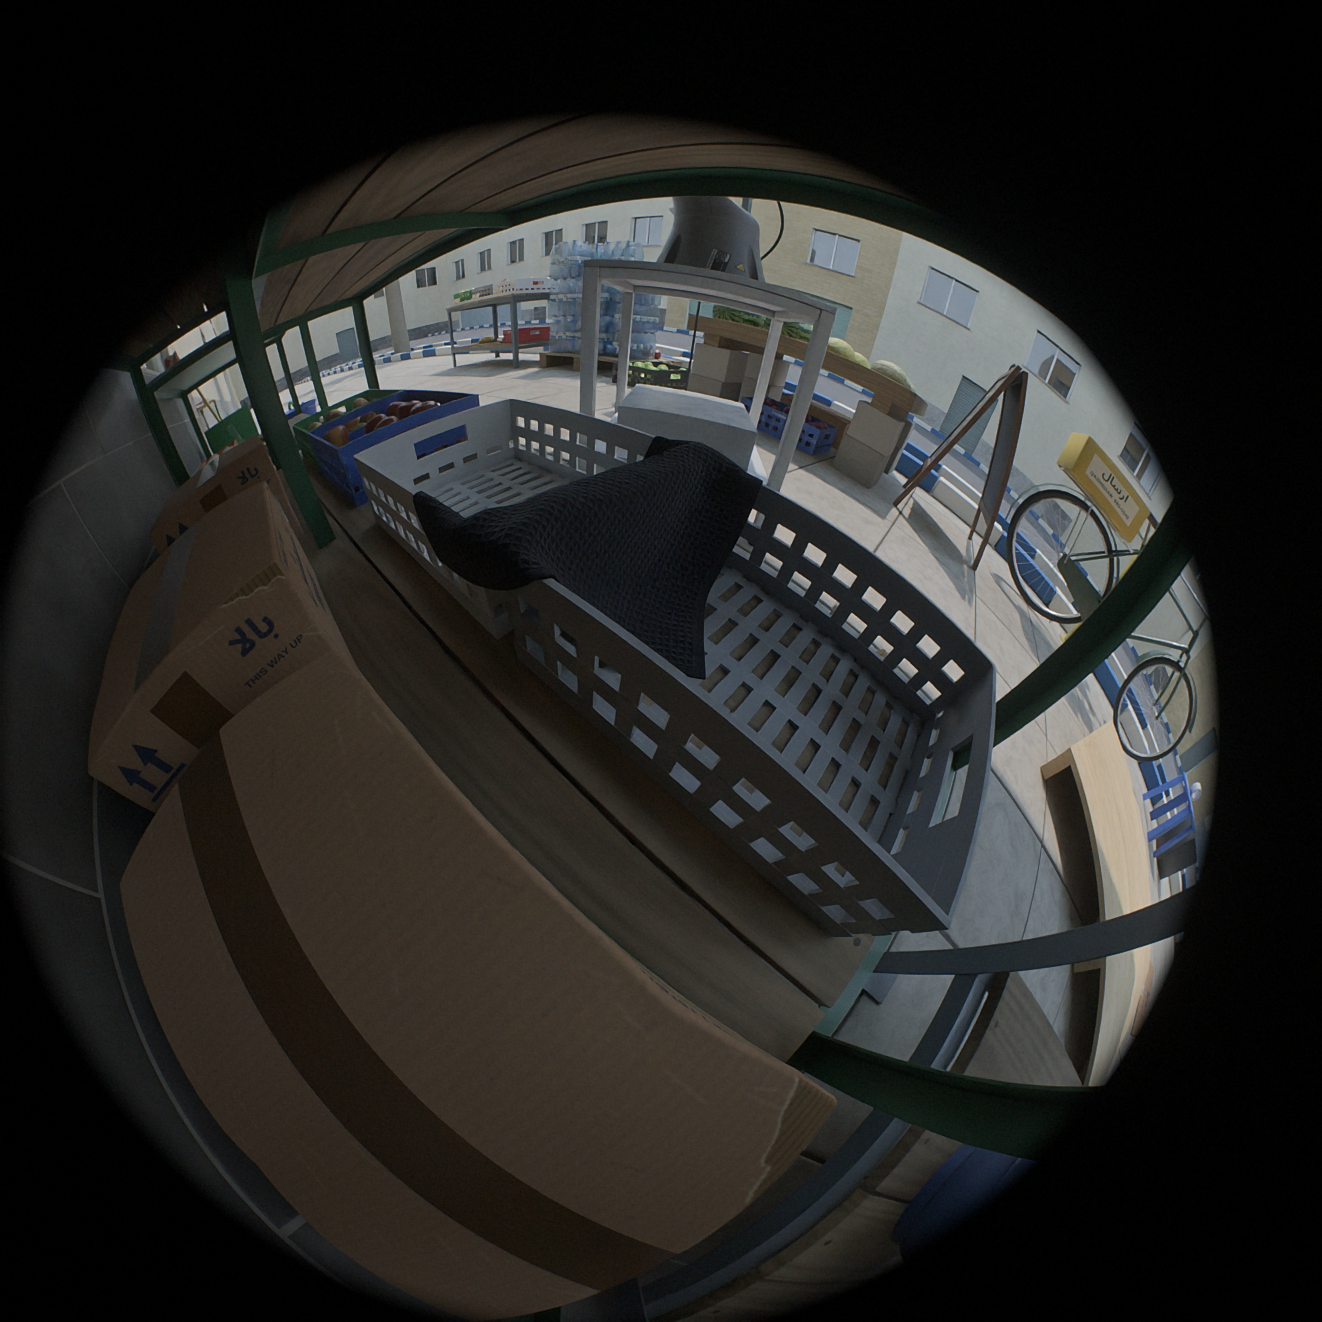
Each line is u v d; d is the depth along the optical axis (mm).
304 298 252
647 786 319
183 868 103
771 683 368
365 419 804
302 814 127
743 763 209
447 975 105
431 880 121
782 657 386
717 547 390
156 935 79
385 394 725
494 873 123
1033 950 134
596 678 277
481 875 123
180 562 186
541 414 478
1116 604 92
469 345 1940
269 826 122
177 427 484
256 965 92
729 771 228
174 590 163
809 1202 94
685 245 259
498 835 131
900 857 241
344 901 113
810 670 380
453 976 105
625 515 313
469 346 1911
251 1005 82
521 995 104
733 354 1049
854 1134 145
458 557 277
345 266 189
